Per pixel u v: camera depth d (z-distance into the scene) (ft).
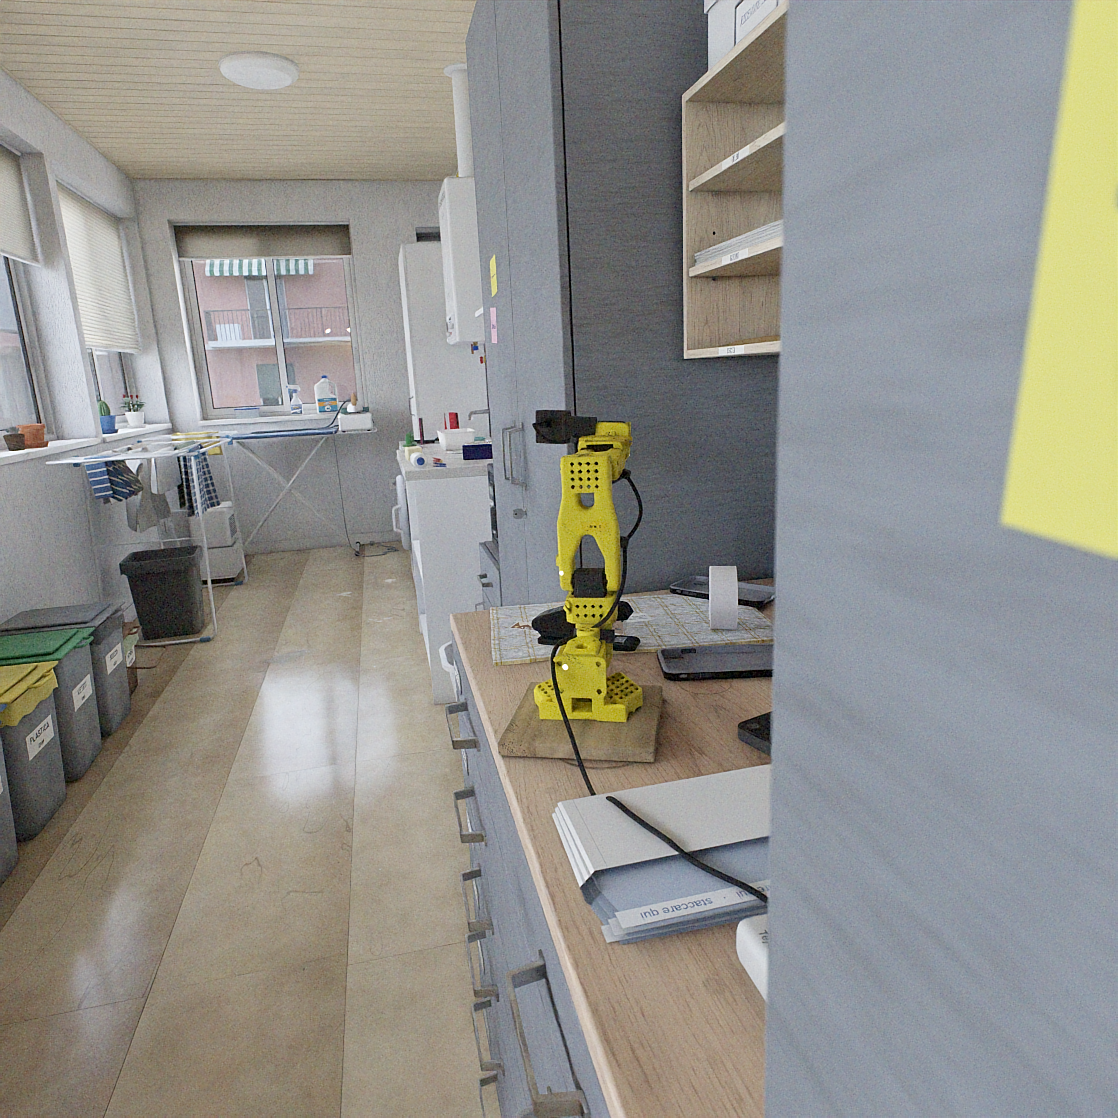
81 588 11.796
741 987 1.442
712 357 3.795
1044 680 0.325
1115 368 0.278
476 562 9.359
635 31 3.503
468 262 11.699
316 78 11.743
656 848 1.784
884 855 0.449
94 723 8.652
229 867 6.553
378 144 15.133
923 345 0.376
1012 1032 0.363
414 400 15.866
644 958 1.525
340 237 18.186
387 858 6.571
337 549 19.029
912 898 0.428
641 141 3.615
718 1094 1.233
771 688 2.765
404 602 14.175
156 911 6.041
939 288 0.362
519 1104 2.794
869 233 0.408
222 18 9.706
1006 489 0.331
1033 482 0.317
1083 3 0.277
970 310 0.345
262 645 12.181
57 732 7.653
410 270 15.024
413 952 5.475
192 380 17.891
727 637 3.267
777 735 0.565
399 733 8.899
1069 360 0.296
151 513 12.707
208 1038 4.832
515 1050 2.741
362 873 6.386
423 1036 4.769
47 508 10.888
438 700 9.639
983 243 0.334
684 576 4.162
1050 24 0.292
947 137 0.348
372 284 18.250
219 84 11.806
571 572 2.625
